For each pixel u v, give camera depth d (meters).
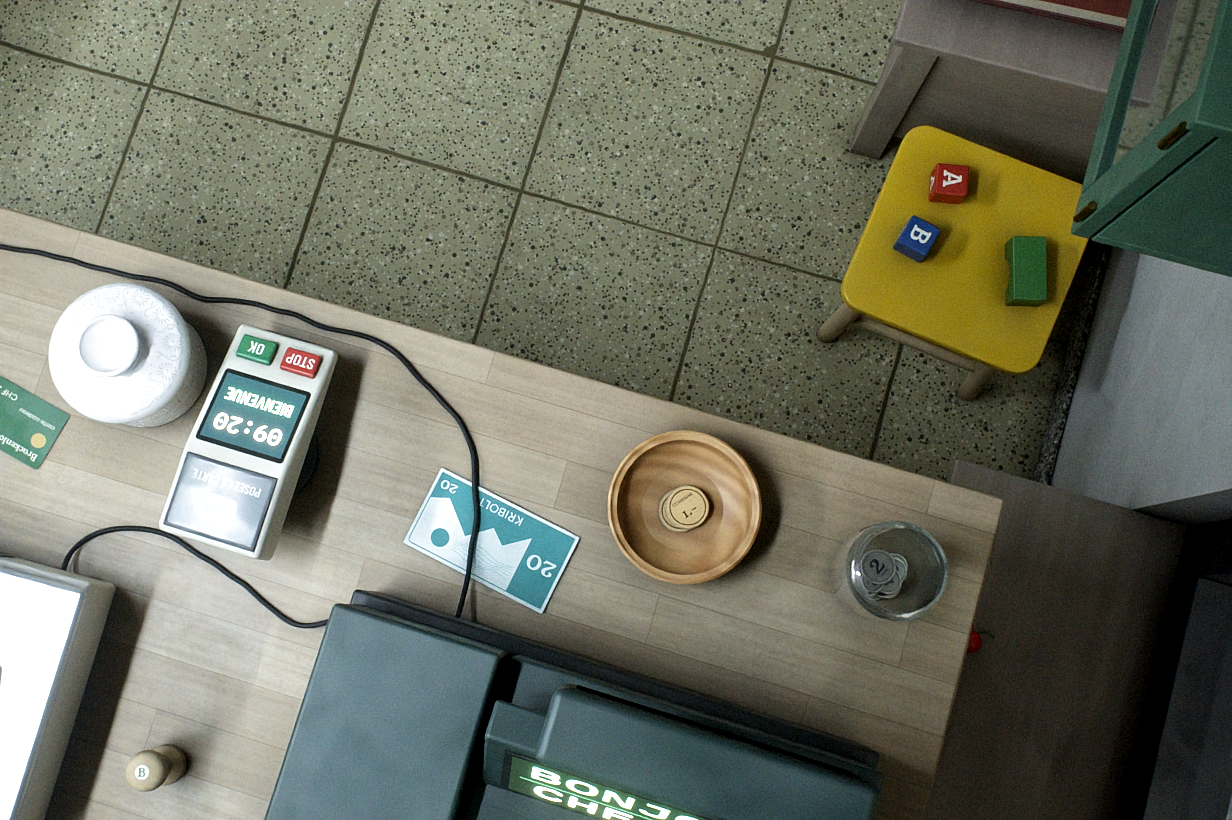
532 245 2.234
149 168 2.290
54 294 1.306
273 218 2.265
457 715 1.031
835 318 2.075
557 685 1.061
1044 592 1.671
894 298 1.893
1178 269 1.778
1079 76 1.763
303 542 1.258
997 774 1.643
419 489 1.259
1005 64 1.771
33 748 1.147
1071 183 1.903
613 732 0.836
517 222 2.241
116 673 1.250
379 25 2.305
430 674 1.037
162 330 1.200
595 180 2.244
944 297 1.890
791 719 1.211
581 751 0.835
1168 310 1.770
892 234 1.907
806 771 0.827
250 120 2.293
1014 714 1.652
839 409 2.167
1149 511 1.669
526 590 1.238
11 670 1.156
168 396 1.199
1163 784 1.575
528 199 2.246
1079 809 1.632
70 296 1.305
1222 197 1.079
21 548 1.272
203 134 2.294
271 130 2.288
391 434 1.268
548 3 2.294
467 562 1.238
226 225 2.268
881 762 1.201
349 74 2.295
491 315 2.221
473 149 2.264
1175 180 1.074
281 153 2.281
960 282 1.891
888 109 2.022
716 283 2.208
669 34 2.274
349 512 1.260
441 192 2.256
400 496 1.259
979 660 1.663
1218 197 1.081
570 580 1.239
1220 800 1.569
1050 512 1.685
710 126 2.247
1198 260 1.218
